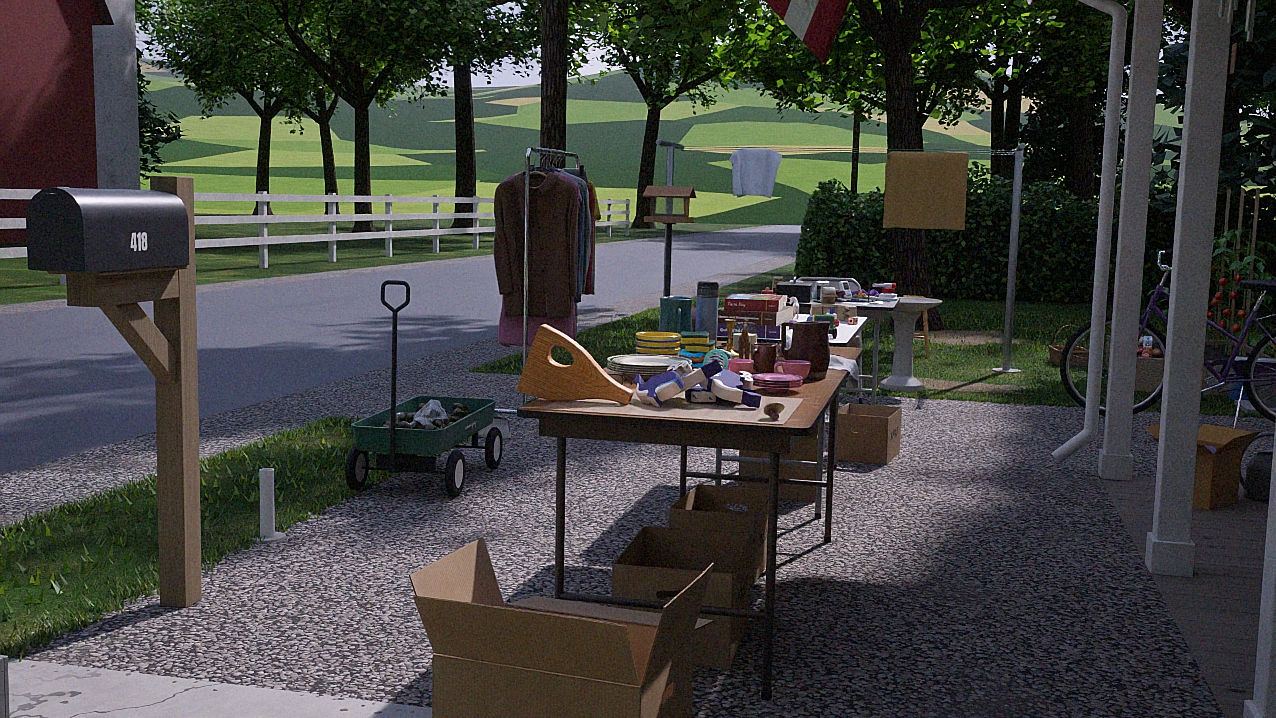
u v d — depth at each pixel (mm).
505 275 7116
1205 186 4397
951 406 8247
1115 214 17496
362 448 5398
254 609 3957
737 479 4936
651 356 4074
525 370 3442
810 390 3750
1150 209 17080
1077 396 7977
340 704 3241
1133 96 5938
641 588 3564
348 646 3652
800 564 4575
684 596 2703
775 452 3245
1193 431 4496
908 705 3318
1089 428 6236
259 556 4527
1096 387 6206
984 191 18388
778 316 5167
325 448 6226
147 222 3605
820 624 3933
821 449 5207
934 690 3424
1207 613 4142
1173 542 4545
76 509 5111
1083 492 5848
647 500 5488
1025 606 4162
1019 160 9838
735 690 3388
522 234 7131
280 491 5506
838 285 8553
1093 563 4686
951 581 4416
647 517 5196
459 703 2751
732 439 3218
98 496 5311
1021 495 5755
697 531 3959
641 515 5227
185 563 3939
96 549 4576
